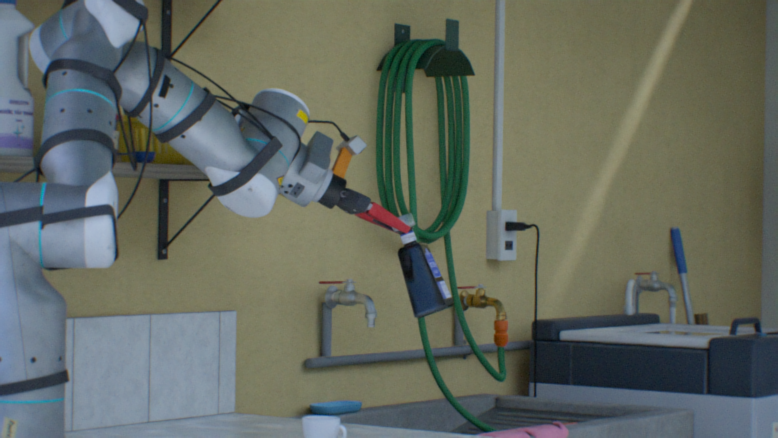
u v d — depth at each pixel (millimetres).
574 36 4859
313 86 3962
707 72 5497
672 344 4385
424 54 4105
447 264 4274
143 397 3531
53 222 2660
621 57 5067
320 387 3996
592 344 4493
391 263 4204
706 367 4326
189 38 3640
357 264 4099
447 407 4275
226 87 3732
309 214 3957
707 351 4330
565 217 4833
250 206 3160
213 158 3108
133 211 3518
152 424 3517
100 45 2867
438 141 4351
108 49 2876
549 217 4767
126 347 3492
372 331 4148
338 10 4030
